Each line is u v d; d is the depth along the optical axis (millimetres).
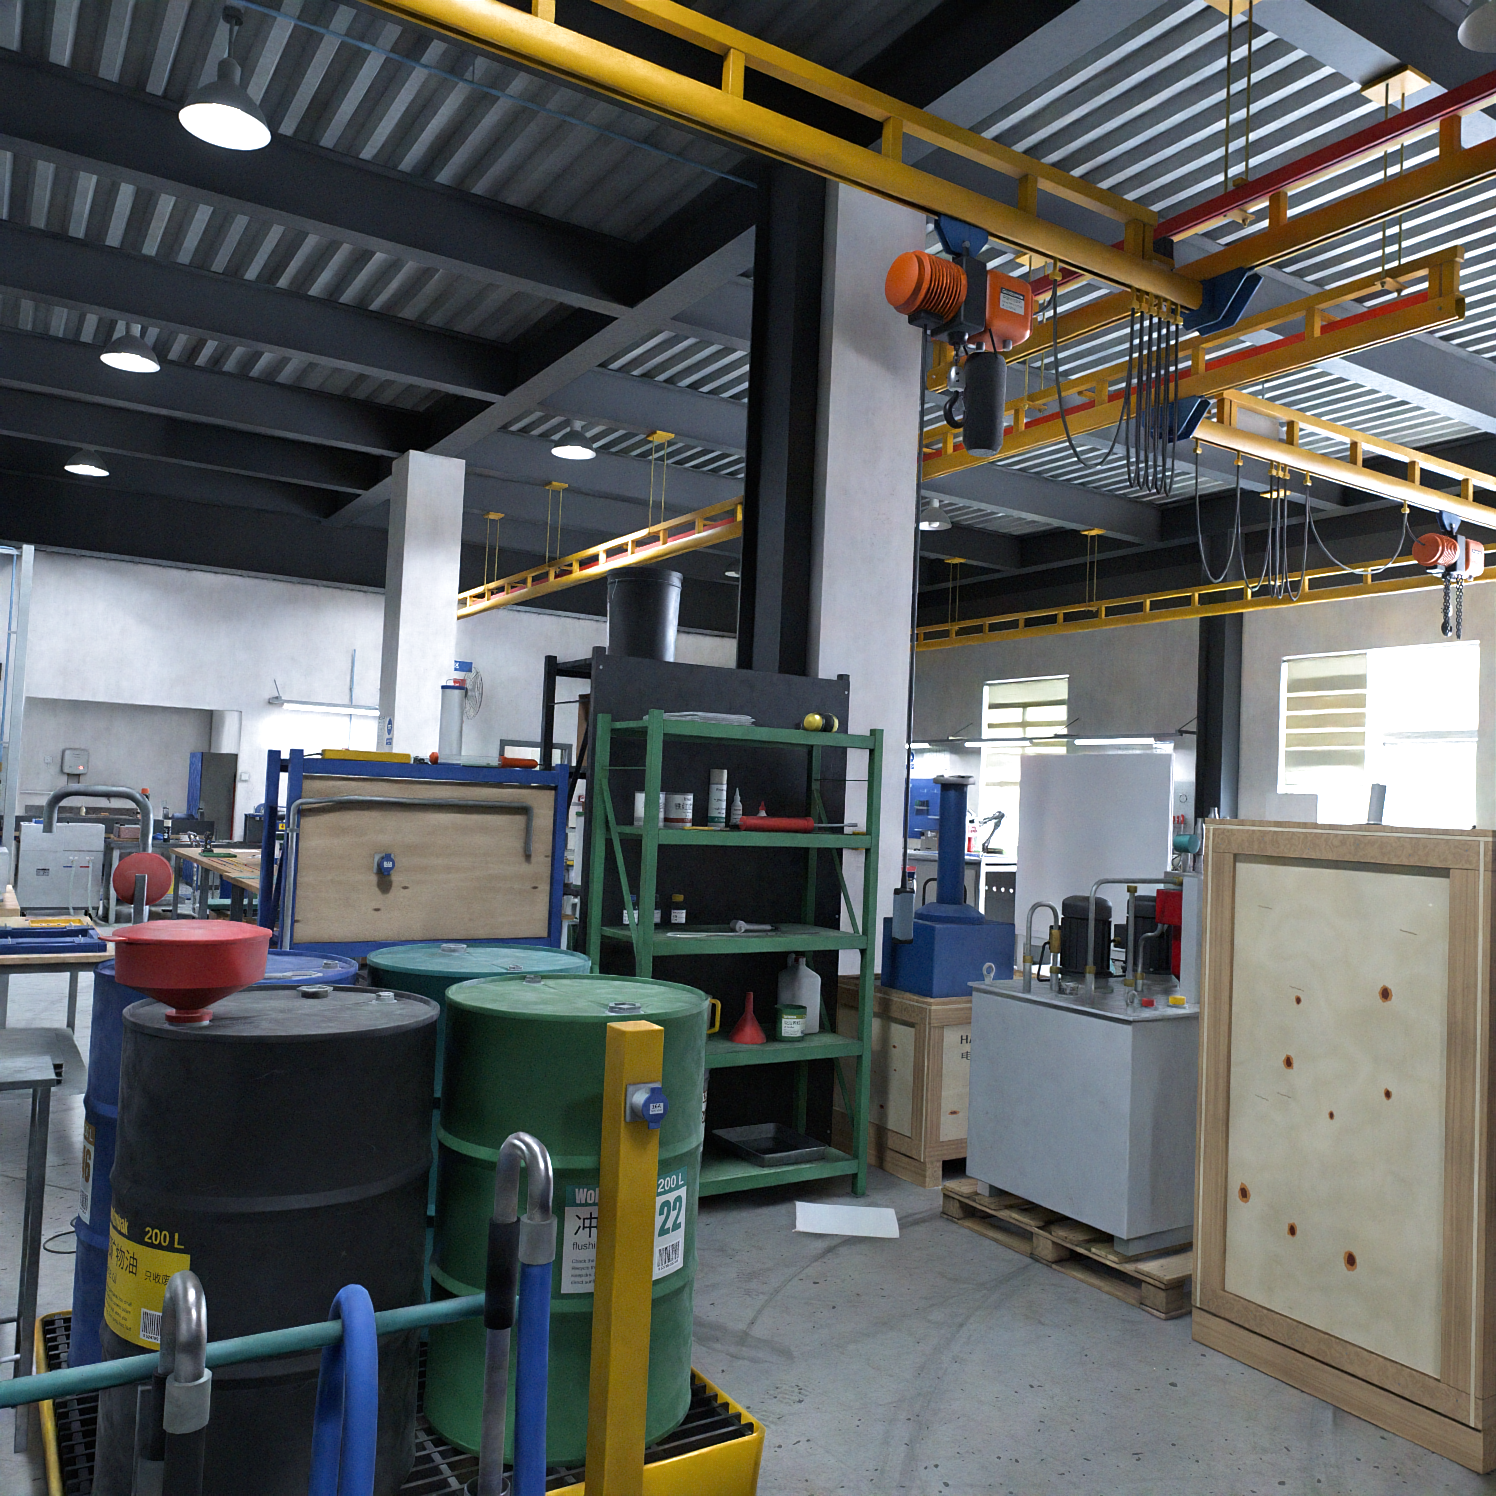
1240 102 6487
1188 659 14606
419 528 12141
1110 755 5727
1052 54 5356
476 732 16864
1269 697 13663
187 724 18240
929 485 12930
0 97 6494
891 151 4017
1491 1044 2892
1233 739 13895
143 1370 1183
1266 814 12896
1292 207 7514
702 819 4899
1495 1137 2896
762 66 3783
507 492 14876
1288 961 3350
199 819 13315
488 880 4499
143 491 14386
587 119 6865
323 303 9632
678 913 4634
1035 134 6817
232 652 15215
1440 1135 2982
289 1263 2148
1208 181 7237
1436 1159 2987
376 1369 1234
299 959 3154
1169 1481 2758
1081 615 16065
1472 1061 2913
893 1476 2729
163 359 11101
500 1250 1317
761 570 6329
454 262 7745
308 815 4166
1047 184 4417
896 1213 4498
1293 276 8419
